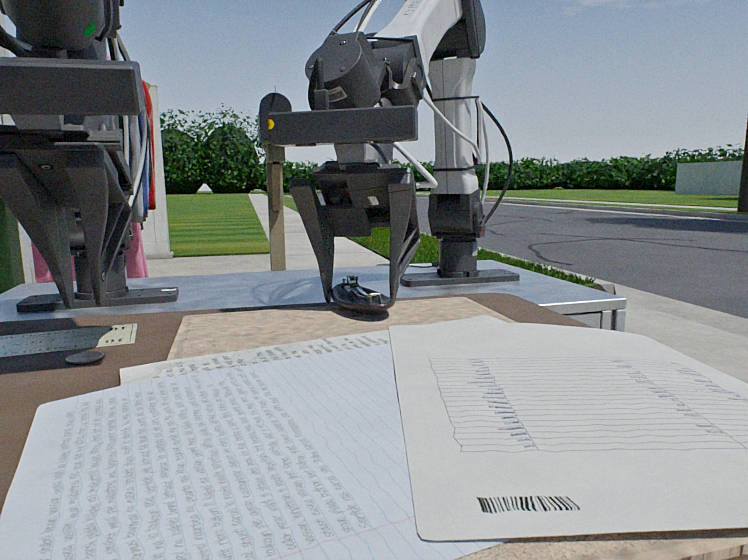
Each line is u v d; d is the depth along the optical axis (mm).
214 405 292
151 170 2514
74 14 325
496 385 314
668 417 270
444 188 840
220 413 282
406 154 521
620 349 388
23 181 331
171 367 355
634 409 279
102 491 212
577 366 344
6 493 220
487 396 297
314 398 300
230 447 244
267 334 433
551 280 903
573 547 178
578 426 262
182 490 211
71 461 239
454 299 557
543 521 189
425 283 862
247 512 197
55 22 326
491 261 1125
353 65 483
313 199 494
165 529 187
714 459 231
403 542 180
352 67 483
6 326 484
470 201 830
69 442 258
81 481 220
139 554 175
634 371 335
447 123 785
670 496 204
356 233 566
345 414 277
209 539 182
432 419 271
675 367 351
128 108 300
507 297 584
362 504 201
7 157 321
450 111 799
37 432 272
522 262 5420
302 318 483
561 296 777
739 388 321
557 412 277
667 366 351
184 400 299
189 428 264
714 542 180
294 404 292
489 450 240
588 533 180
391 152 547
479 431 258
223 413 282
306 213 505
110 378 351
